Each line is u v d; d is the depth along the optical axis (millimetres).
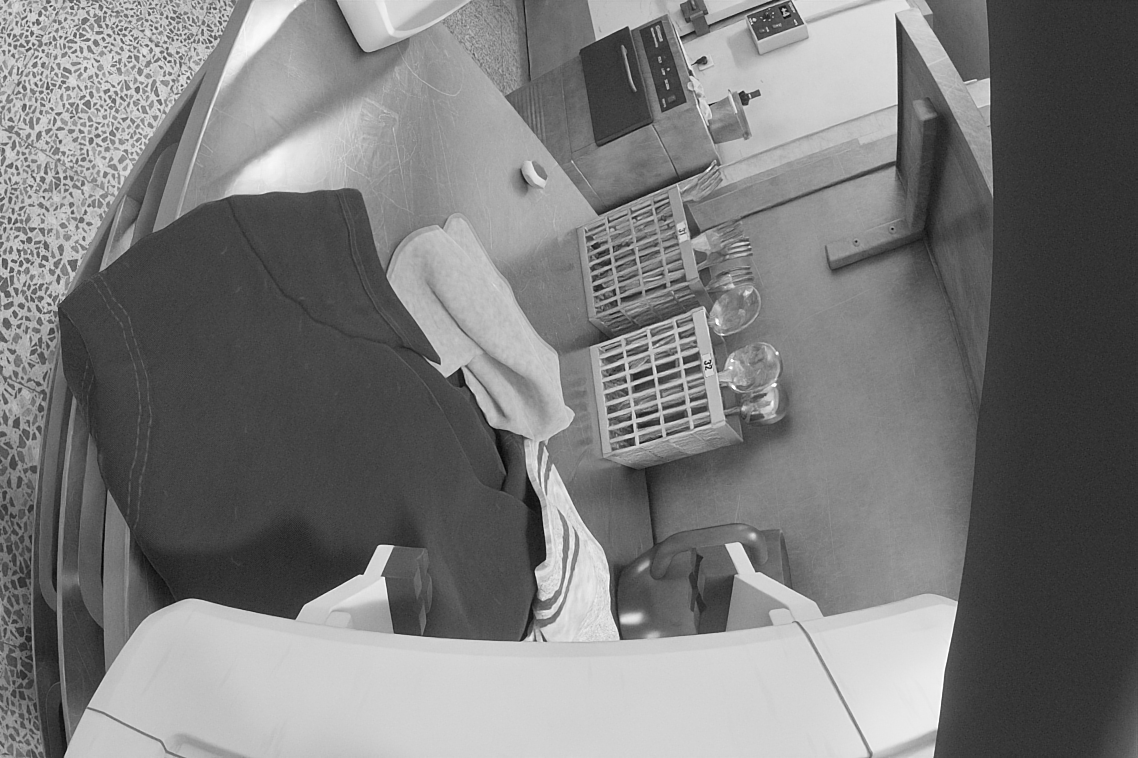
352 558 219
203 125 221
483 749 78
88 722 61
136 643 84
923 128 421
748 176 2179
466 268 385
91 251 543
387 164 358
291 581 195
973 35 2757
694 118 2031
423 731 80
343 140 319
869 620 99
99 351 156
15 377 591
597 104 2176
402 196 366
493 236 474
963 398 519
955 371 532
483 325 381
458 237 419
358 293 299
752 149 2423
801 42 2426
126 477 150
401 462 267
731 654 96
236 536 181
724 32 2683
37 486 517
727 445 660
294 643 96
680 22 2749
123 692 71
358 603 128
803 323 649
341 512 225
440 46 462
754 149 2418
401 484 262
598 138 2121
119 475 149
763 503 618
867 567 533
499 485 367
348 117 328
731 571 137
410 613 139
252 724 75
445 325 373
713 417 530
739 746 76
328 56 318
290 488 212
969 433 506
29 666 479
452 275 370
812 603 119
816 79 2335
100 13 786
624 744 79
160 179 379
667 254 603
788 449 620
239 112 243
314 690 86
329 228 288
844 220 651
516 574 323
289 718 78
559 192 649
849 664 88
